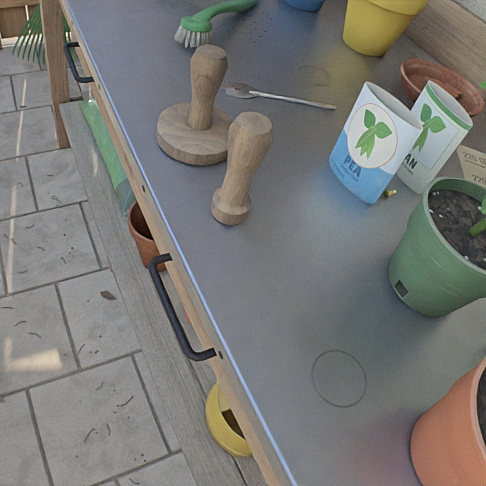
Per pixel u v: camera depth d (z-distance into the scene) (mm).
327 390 287
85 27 532
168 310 383
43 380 1054
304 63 575
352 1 592
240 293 324
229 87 491
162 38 546
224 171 404
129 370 1120
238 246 351
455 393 230
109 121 592
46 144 1588
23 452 933
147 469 970
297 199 400
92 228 1387
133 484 942
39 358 1086
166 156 402
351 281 351
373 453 263
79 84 1870
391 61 645
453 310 330
